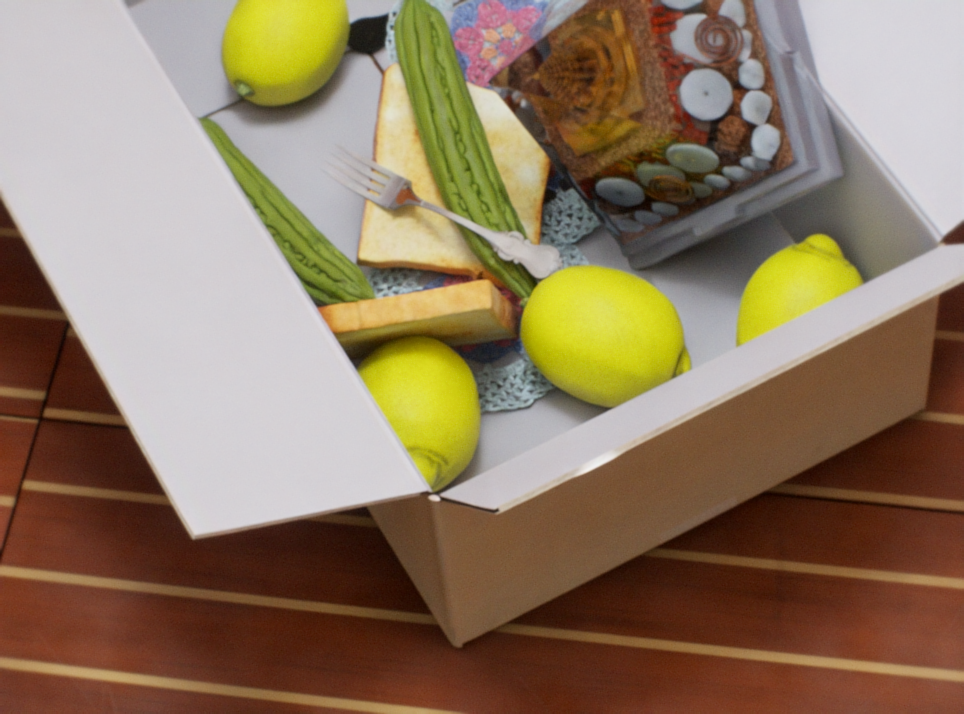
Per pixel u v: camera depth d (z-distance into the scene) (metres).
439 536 1.373
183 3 1.733
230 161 1.618
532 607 1.476
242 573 1.508
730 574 1.489
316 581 1.502
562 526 1.426
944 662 1.451
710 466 1.458
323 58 1.643
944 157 1.420
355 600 1.494
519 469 1.313
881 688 1.445
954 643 1.457
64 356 1.596
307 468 1.323
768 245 1.605
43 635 1.493
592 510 1.429
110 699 1.469
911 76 1.444
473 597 1.435
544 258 1.529
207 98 1.688
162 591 1.504
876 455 1.524
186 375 1.340
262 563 1.510
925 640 1.459
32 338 1.604
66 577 1.513
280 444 1.328
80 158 1.425
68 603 1.504
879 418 1.514
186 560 1.514
